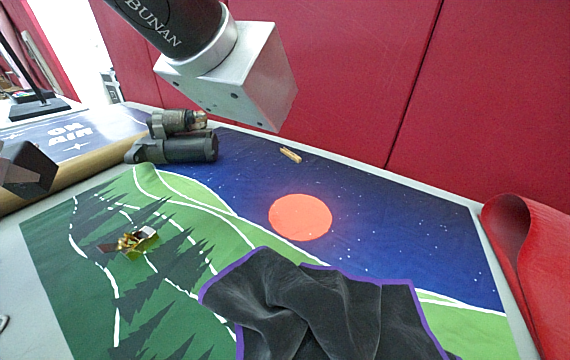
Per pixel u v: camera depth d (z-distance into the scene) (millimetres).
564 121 277
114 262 221
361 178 410
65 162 326
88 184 349
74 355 141
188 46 105
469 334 170
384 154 516
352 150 563
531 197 363
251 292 201
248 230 285
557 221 219
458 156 412
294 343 143
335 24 402
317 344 159
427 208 339
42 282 187
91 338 153
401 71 388
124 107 848
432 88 373
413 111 419
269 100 157
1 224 249
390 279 223
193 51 110
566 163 302
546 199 348
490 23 271
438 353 151
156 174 388
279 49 138
